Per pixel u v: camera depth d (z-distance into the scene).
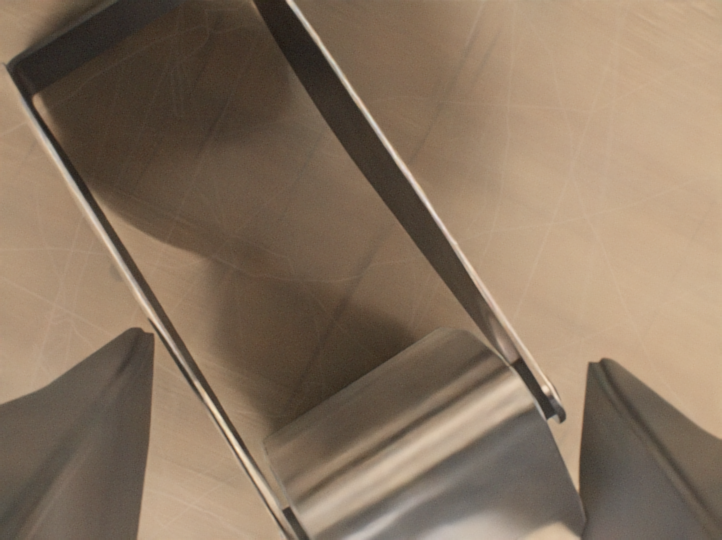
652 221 0.233
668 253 0.235
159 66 0.212
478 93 0.223
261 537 0.232
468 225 0.227
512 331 0.177
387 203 0.206
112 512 0.180
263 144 0.218
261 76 0.215
